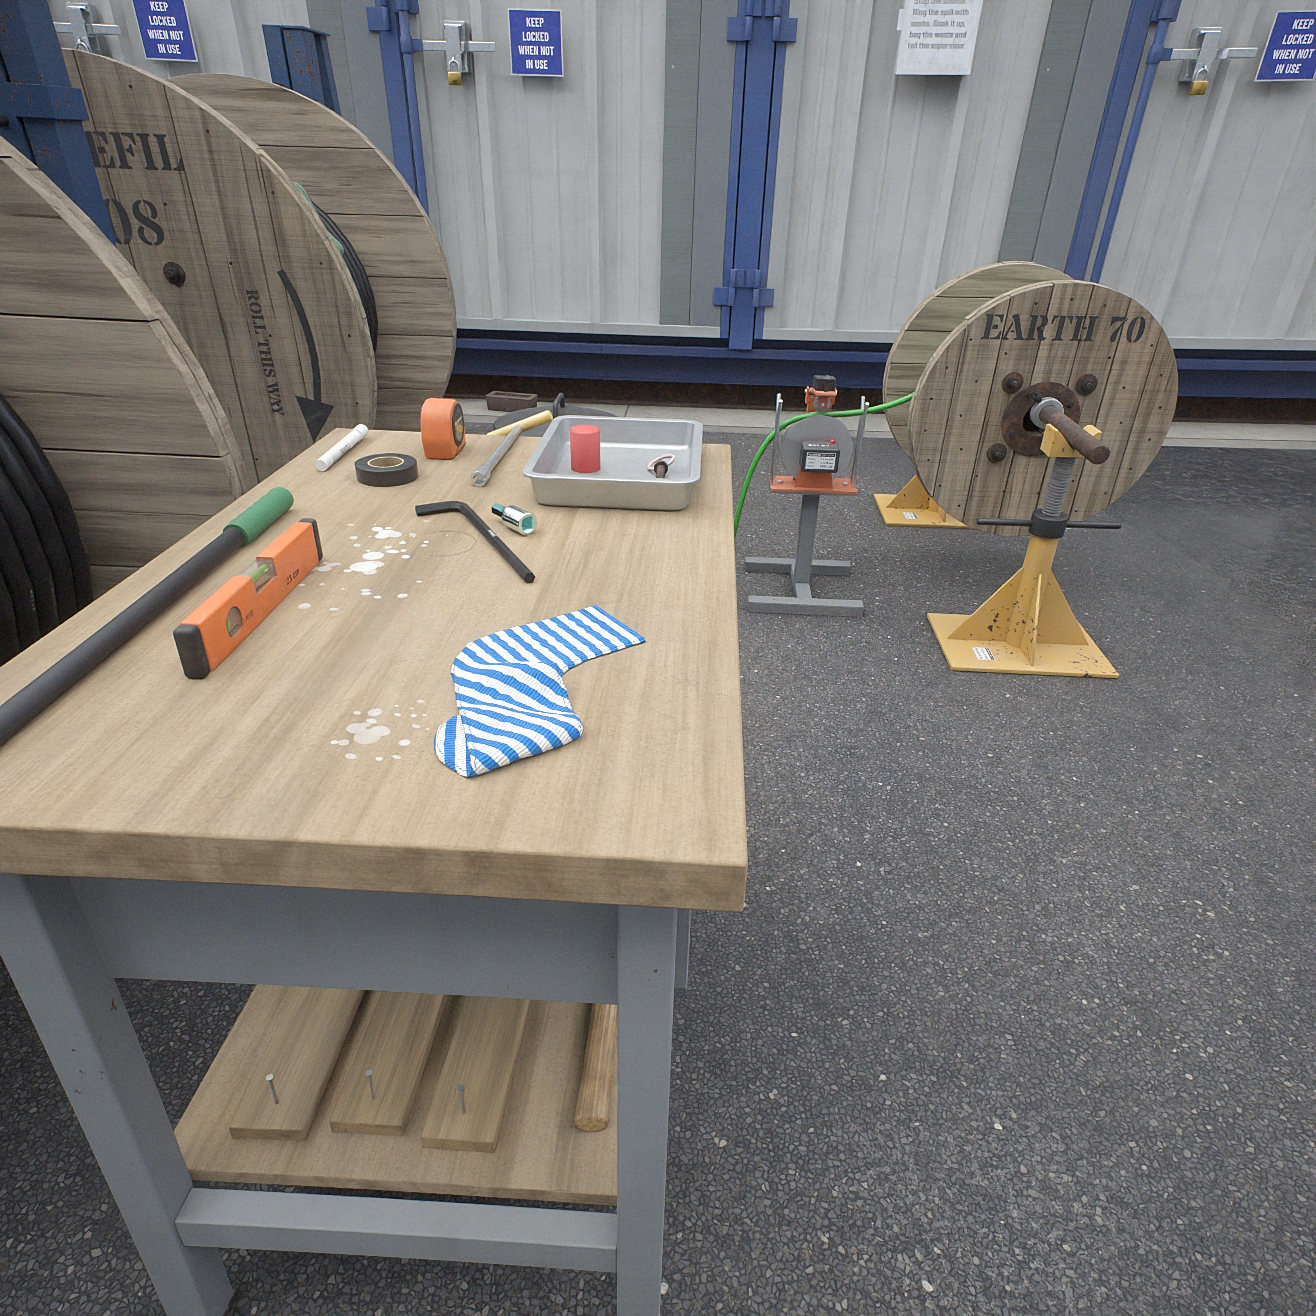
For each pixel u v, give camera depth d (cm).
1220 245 360.4
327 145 252.9
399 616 76.5
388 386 285.1
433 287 269.5
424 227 261.6
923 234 364.1
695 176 355.3
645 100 347.2
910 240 365.4
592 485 98.5
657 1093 68.1
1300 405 405.4
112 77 183.3
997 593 213.3
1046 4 326.5
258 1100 87.6
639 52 339.5
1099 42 327.9
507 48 341.9
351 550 88.6
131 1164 76.5
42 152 167.9
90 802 54.5
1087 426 195.5
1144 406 210.0
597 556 88.7
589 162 354.7
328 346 206.4
